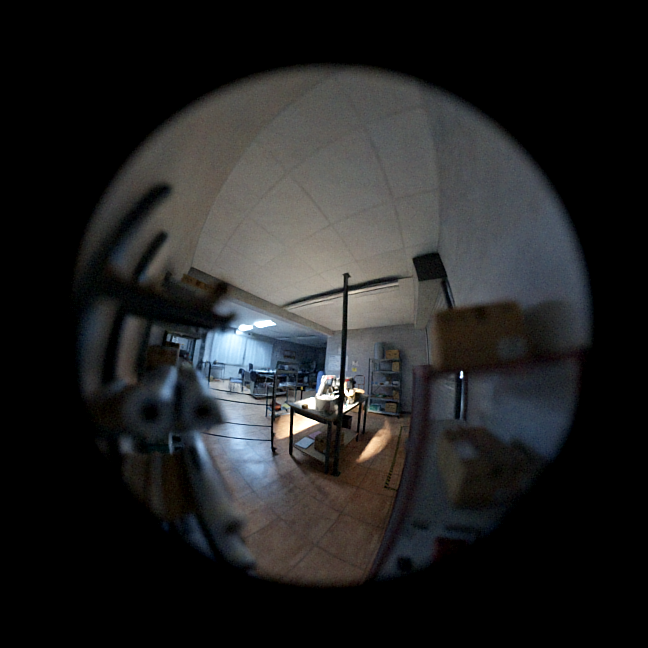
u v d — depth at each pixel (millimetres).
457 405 799
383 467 1215
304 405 1653
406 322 3729
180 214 354
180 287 691
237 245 1299
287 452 1511
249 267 1733
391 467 1189
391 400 3135
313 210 959
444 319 363
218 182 504
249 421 2234
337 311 3304
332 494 818
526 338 172
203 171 263
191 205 403
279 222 1068
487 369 171
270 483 861
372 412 3496
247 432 1808
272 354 7976
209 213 799
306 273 1901
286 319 3392
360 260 1566
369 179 658
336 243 1335
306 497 756
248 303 2488
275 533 316
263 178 637
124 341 229
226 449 1195
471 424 556
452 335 336
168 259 513
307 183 718
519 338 189
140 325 379
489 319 265
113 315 142
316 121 295
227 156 318
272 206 893
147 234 195
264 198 807
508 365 143
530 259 154
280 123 284
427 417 215
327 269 1793
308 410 1539
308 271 1854
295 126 316
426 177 530
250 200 801
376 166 554
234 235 1148
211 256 1405
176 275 884
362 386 4080
